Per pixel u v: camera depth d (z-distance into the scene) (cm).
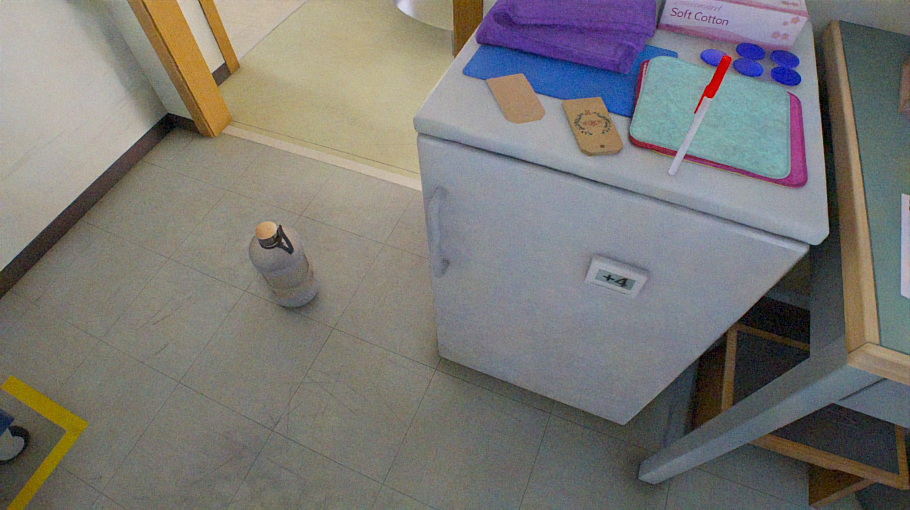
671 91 57.8
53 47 130.6
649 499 103.1
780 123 54.5
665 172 51.5
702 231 52.9
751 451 107.8
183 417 116.3
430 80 190.8
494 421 114.4
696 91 58.0
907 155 52.3
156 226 152.0
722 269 56.3
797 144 53.1
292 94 188.8
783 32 61.8
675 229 54.4
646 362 81.2
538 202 60.5
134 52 153.5
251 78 196.3
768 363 95.6
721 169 51.3
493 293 83.4
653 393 89.4
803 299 112.5
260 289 137.3
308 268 127.8
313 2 231.3
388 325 129.9
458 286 86.5
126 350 127.1
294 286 125.1
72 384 121.6
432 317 130.9
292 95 188.4
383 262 141.5
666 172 51.5
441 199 65.3
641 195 53.6
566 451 109.8
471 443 111.6
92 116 148.5
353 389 119.9
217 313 133.2
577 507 102.8
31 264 143.5
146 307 134.8
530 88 59.7
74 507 104.3
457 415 115.5
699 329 67.6
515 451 110.2
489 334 97.4
